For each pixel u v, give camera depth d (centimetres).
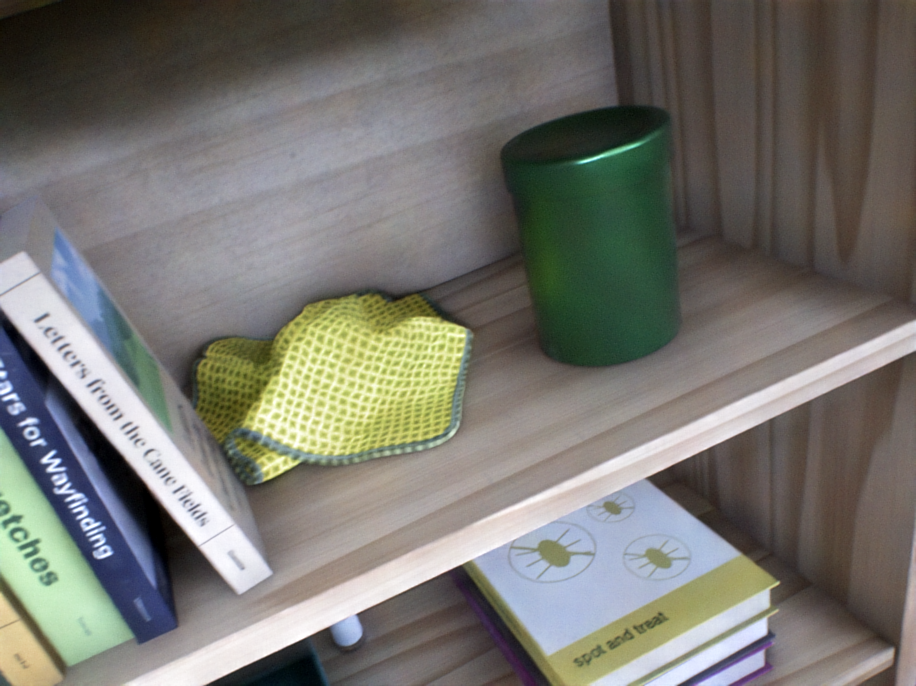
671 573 54.8
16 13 42.8
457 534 36.8
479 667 63.2
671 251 43.0
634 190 39.7
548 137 43.0
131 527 35.3
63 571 33.8
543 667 53.4
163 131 50.2
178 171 51.5
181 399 41.4
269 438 43.1
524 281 57.7
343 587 35.9
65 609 34.6
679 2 49.8
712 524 69.4
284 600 35.9
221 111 50.8
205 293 55.6
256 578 36.9
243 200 53.7
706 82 50.4
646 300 43.0
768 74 45.4
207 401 52.0
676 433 38.8
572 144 40.8
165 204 52.1
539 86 57.3
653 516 59.9
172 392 39.9
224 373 50.5
